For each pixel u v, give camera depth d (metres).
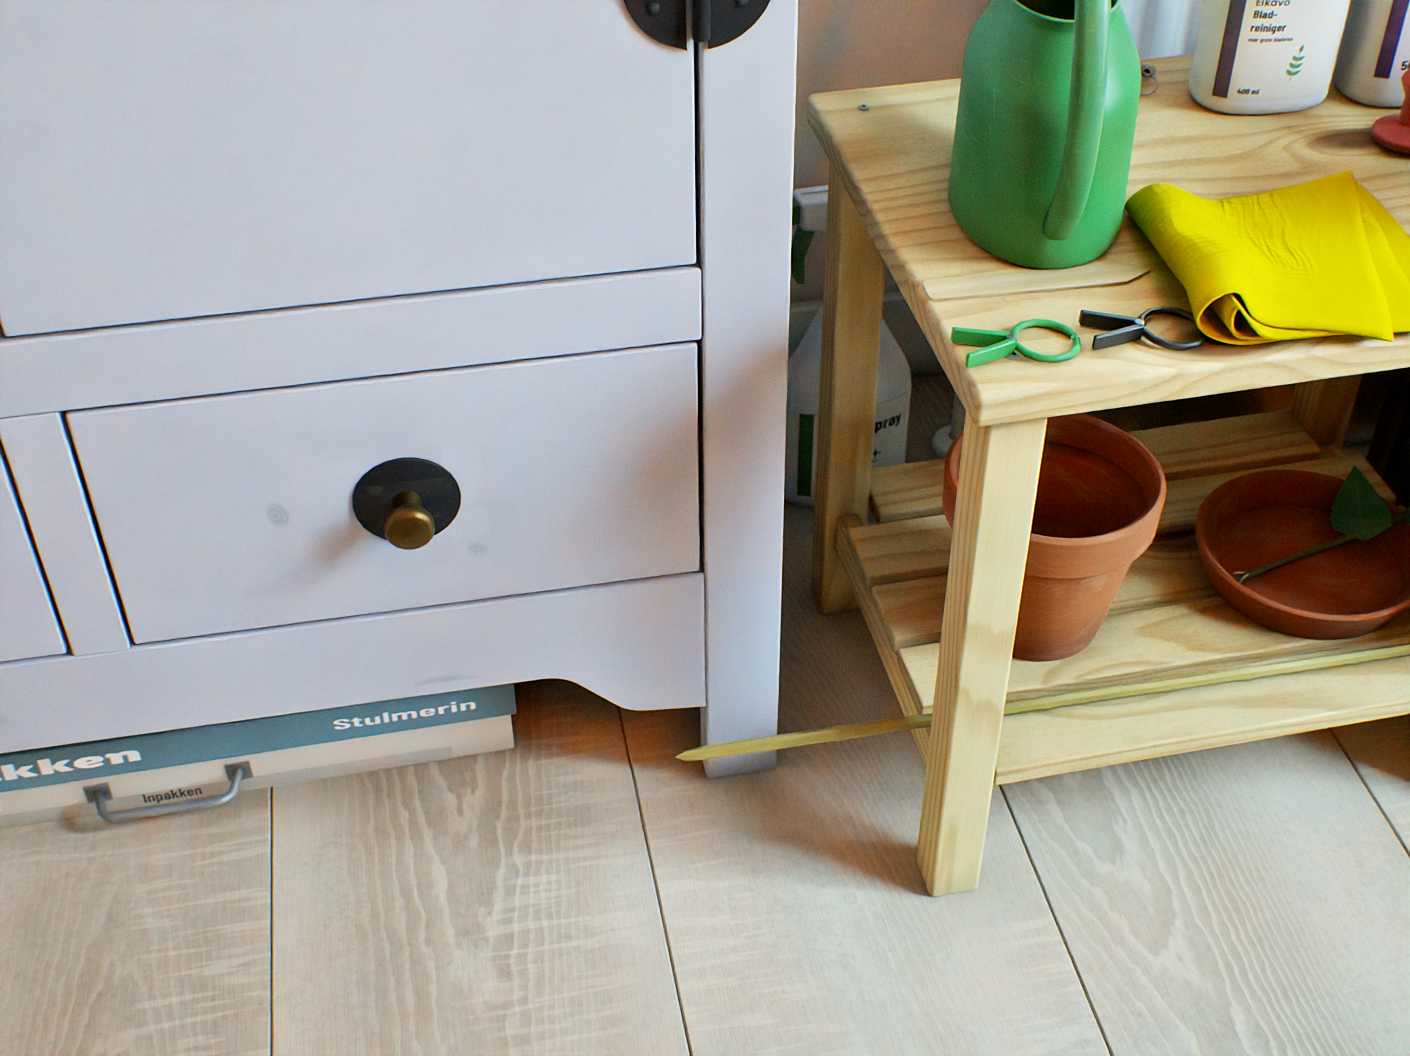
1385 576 1.153
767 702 1.140
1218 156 1.006
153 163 0.825
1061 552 1.014
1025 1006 1.042
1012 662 1.106
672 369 0.957
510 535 1.011
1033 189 0.886
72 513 0.944
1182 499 1.226
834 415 1.179
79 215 0.835
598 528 1.020
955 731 1.003
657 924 1.089
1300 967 1.062
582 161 0.866
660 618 1.074
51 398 0.895
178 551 0.974
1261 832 1.141
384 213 0.864
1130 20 1.175
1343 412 1.279
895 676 1.139
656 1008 1.043
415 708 1.151
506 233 0.884
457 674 1.073
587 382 0.952
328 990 1.054
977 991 1.050
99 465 0.928
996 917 1.091
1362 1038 1.024
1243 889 1.106
